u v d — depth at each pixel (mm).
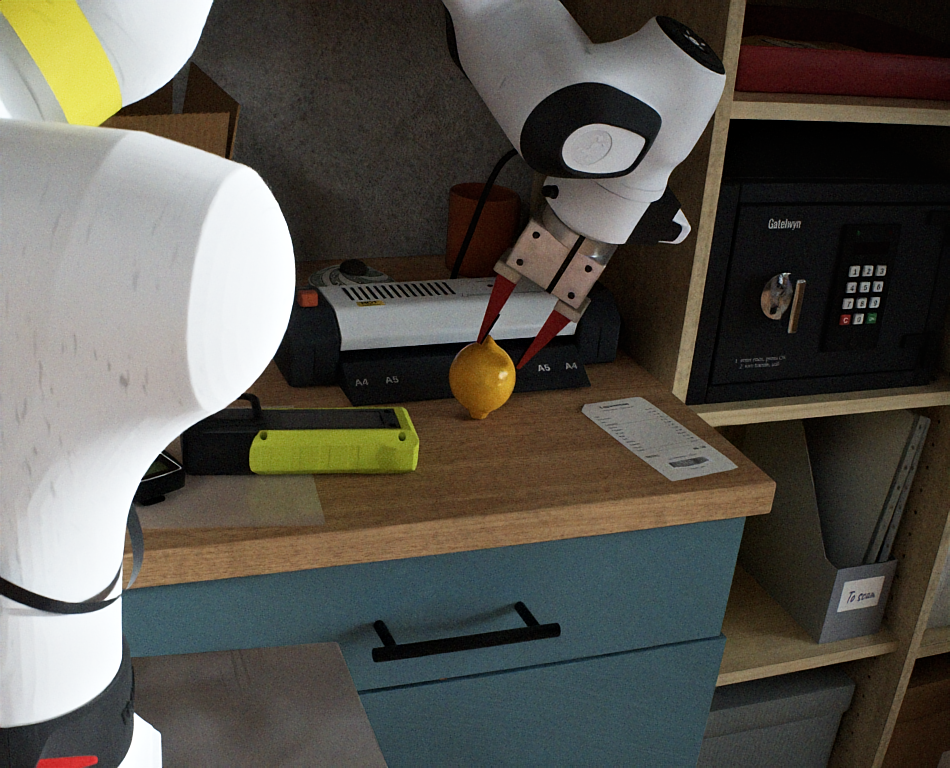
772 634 1773
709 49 1058
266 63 1570
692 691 1337
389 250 1721
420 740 1257
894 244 1494
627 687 1307
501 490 1189
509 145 1705
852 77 1410
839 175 1474
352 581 1156
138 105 1472
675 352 1433
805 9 1656
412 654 1147
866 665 1845
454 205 1628
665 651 1301
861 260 1489
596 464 1242
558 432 1296
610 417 1330
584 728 1314
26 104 584
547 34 1035
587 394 1376
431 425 1293
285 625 1156
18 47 559
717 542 1260
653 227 1143
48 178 499
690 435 1306
